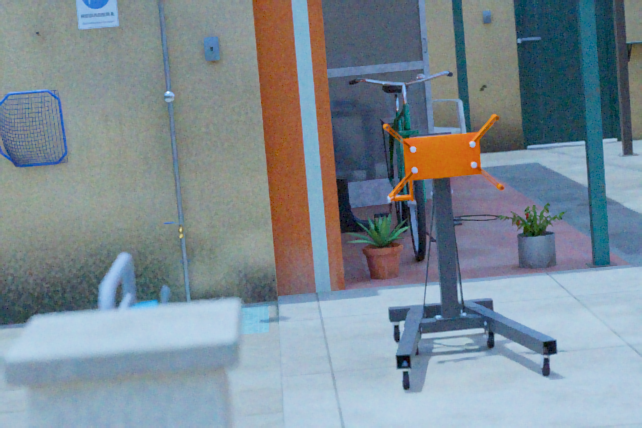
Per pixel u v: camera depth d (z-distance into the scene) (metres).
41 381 2.122
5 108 7.962
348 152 11.923
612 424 5.341
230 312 2.323
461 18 13.854
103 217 8.191
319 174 8.357
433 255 9.372
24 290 8.218
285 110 8.313
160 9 8.025
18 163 8.089
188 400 2.158
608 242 8.496
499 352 6.598
